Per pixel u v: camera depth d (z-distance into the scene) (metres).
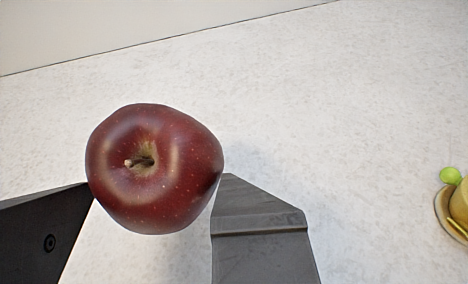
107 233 0.251
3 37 0.391
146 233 0.150
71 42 0.425
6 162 0.313
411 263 0.218
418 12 0.476
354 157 0.288
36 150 0.322
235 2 0.463
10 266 0.101
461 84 0.351
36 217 0.116
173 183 0.140
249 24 0.482
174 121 0.150
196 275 0.224
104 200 0.141
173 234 0.247
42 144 0.328
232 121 0.333
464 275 0.210
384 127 0.312
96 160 0.141
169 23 0.453
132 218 0.139
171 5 0.434
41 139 0.333
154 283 0.222
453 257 0.219
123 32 0.440
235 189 0.111
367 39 0.430
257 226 0.072
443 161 0.278
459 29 0.434
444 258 0.219
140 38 0.455
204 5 0.450
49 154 0.317
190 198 0.144
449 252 0.222
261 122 0.329
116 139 0.142
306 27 0.464
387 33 0.438
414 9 0.484
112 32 0.434
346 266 0.221
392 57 0.396
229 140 0.314
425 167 0.275
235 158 0.297
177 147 0.142
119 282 0.223
